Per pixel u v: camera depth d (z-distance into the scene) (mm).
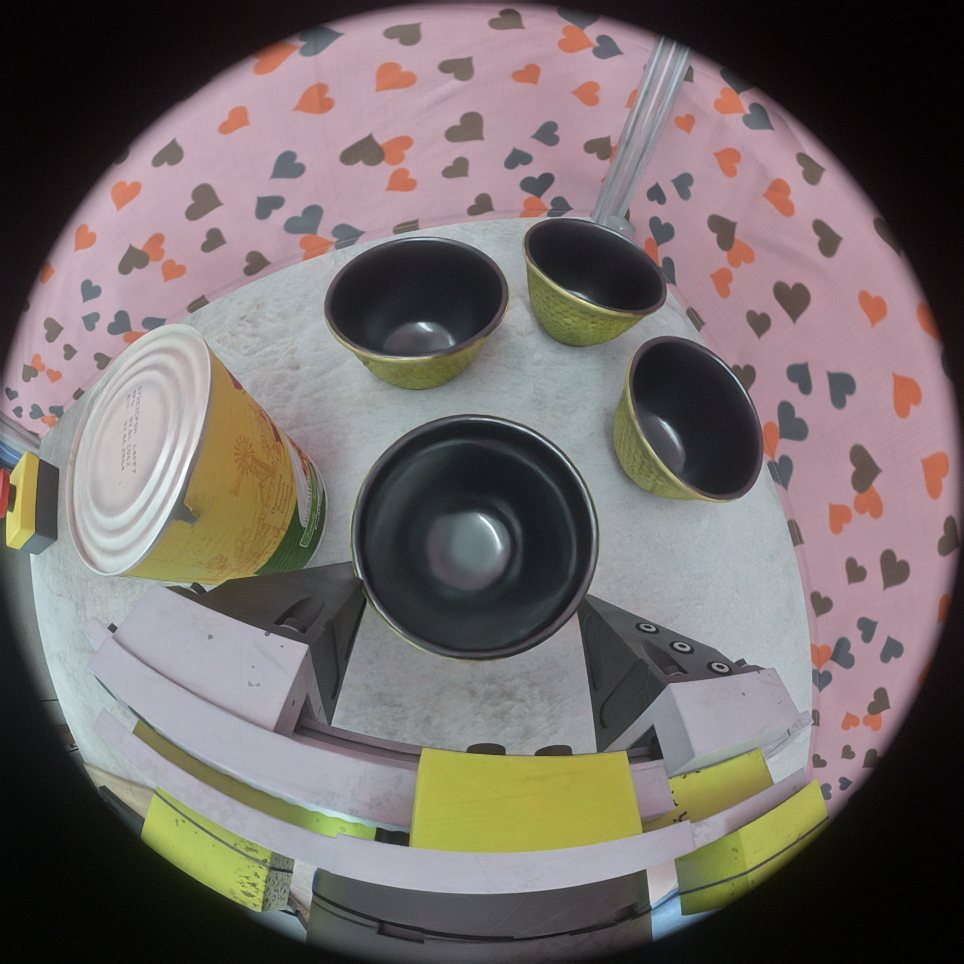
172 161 68
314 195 156
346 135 121
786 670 155
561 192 212
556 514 131
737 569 171
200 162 84
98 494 59
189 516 66
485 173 182
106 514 58
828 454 136
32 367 85
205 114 52
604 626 102
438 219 215
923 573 59
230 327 187
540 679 150
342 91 86
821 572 152
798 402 151
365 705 140
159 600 52
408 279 162
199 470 66
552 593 118
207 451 68
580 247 173
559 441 181
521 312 202
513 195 208
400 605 111
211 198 115
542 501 137
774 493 187
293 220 168
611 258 172
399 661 147
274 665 51
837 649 131
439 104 116
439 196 194
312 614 77
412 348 183
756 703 54
